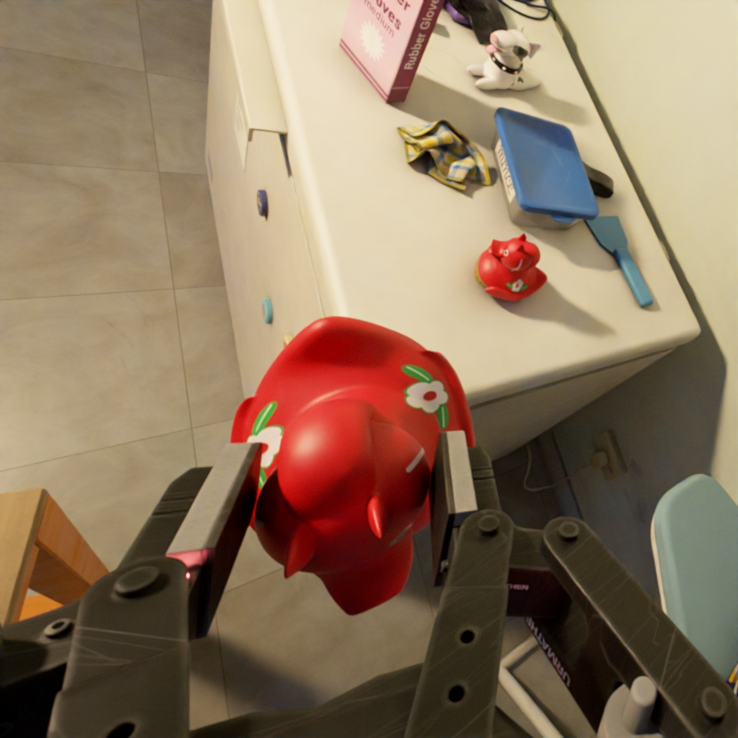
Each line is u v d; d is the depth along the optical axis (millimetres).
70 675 66
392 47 583
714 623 519
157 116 1188
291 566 105
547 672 1132
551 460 1355
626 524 1173
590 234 769
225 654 834
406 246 548
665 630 97
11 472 785
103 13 1227
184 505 100
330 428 121
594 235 770
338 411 126
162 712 61
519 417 781
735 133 885
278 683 857
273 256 674
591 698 98
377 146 591
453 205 621
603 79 1115
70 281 942
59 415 848
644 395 1098
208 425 967
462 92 741
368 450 122
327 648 918
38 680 69
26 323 877
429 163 630
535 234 690
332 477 115
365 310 483
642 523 1134
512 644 1115
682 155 973
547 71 930
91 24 1196
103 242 1003
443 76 731
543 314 627
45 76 1082
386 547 129
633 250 821
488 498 125
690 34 938
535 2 1038
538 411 813
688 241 979
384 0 559
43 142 1022
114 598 76
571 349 628
